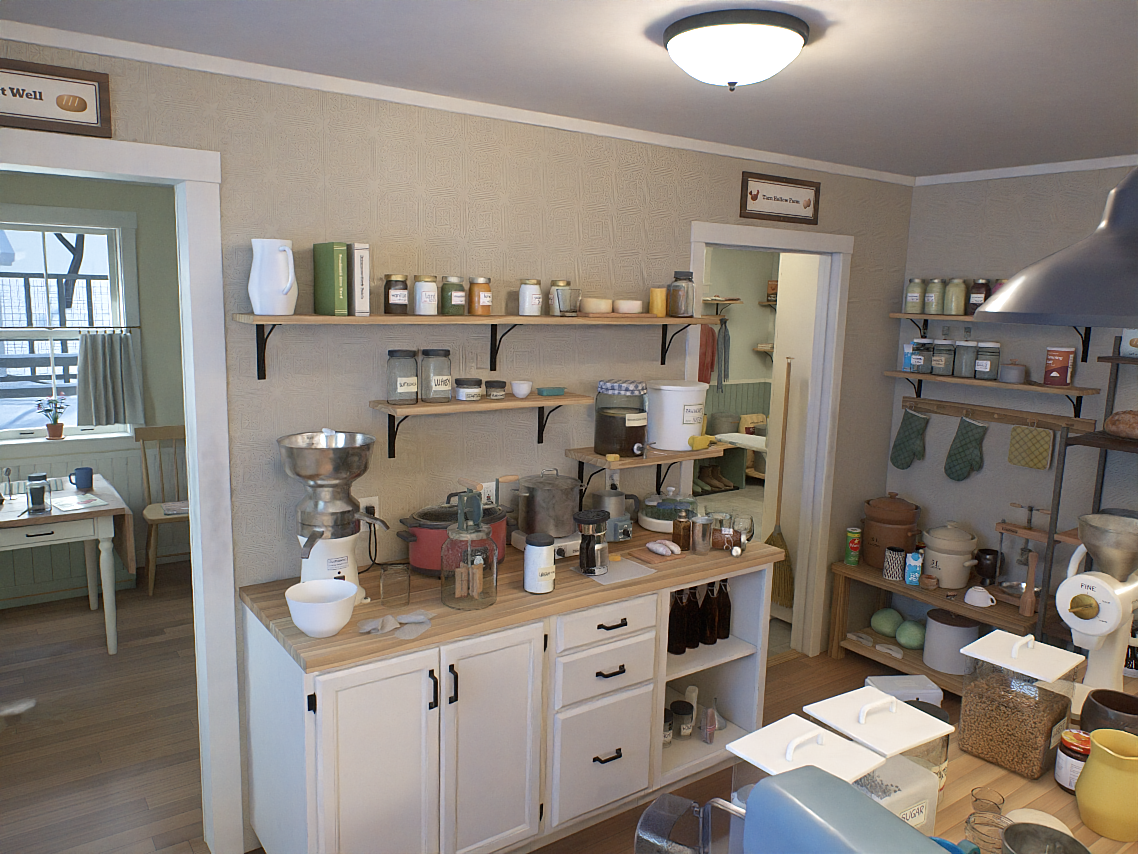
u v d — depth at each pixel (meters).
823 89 2.523
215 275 2.413
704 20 1.863
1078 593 1.819
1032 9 1.792
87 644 4.262
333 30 2.068
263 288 2.350
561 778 2.678
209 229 2.386
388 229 2.705
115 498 4.193
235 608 2.600
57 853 2.706
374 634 2.261
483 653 2.438
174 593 4.992
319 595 2.335
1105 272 0.877
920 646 4.193
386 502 2.841
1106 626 1.780
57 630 4.423
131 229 5.119
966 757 1.730
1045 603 3.487
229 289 2.453
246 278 2.476
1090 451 3.685
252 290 2.363
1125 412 3.333
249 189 2.445
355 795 2.267
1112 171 3.538
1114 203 0.943
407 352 2.639
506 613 2.437
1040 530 3.720
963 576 3.919
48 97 2.127
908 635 4.202
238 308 2.475
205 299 2.407
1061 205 3.710
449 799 2.439
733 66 1.932
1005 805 1.568
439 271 2.830
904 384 4.392
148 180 2.366
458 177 2.820
